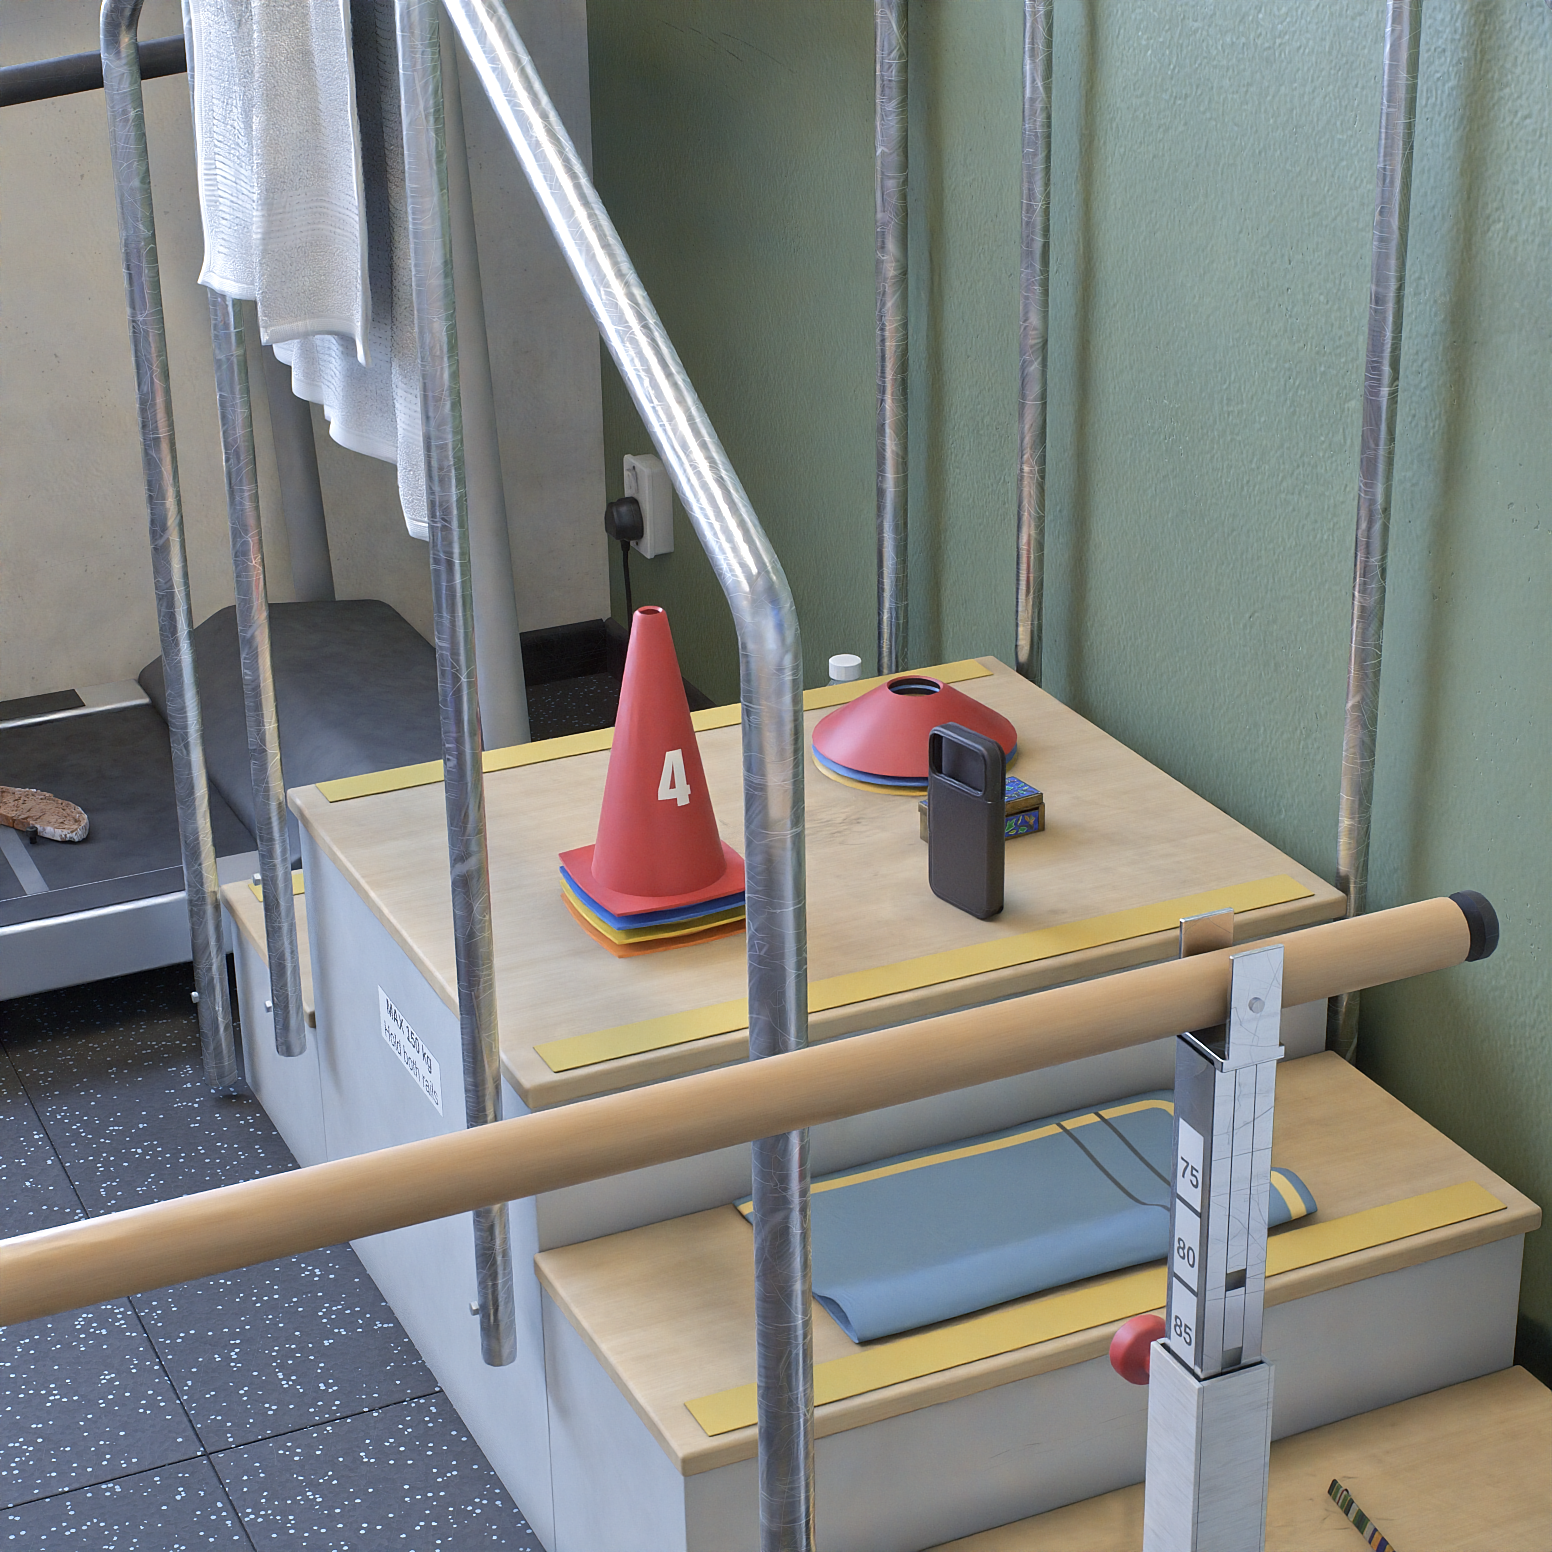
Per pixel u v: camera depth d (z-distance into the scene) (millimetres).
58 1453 2674
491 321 4078
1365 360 2553
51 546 3934
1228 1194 1668
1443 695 2539
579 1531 2439
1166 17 2733
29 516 3908
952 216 3169
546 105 1864
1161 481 2887
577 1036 2398
